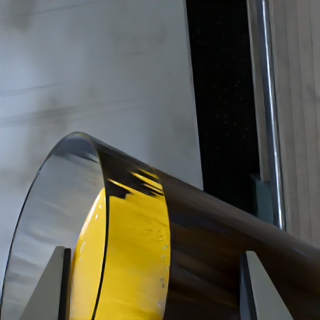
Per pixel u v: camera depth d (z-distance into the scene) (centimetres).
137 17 45.8
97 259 29.8
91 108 45.9
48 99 46.0
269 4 46.1
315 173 46.1
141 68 45.8
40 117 46.0
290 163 46.1
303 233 46.2
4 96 46.1
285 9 46.0
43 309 24.4
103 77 45.9
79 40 45.9
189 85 45.8
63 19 45.9
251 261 26.6
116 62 45.9
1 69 46.0
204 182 132.3
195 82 132.0
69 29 45.9
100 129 45.9
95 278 29.7
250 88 131.8
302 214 46.2
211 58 131.9
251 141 131.9
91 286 29.8
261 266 26.5
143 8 45.8
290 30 46.0
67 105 46.0
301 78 46.0
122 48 45.8
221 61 131.8
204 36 131.8
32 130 46.1
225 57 131.8
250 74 131.7
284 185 46.3
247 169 132.0
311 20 45.9
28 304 24.5
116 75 45.9
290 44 46.0
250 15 109.5
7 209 46.2
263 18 46.3
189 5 131.8
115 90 45.9
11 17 46.0
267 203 102.8
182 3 45.7
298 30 46.0
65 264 26.2
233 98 131.9
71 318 30.5
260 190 111.6
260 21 48.1
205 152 132.2
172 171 45.9
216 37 131.8
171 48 45.7
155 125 45.9
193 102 45.8
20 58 46.0
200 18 131.8
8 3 46.0
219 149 132.1
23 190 46.1
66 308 24.8
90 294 29.7
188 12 131.8
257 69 109.6
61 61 45.9
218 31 131.7
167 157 45.9
